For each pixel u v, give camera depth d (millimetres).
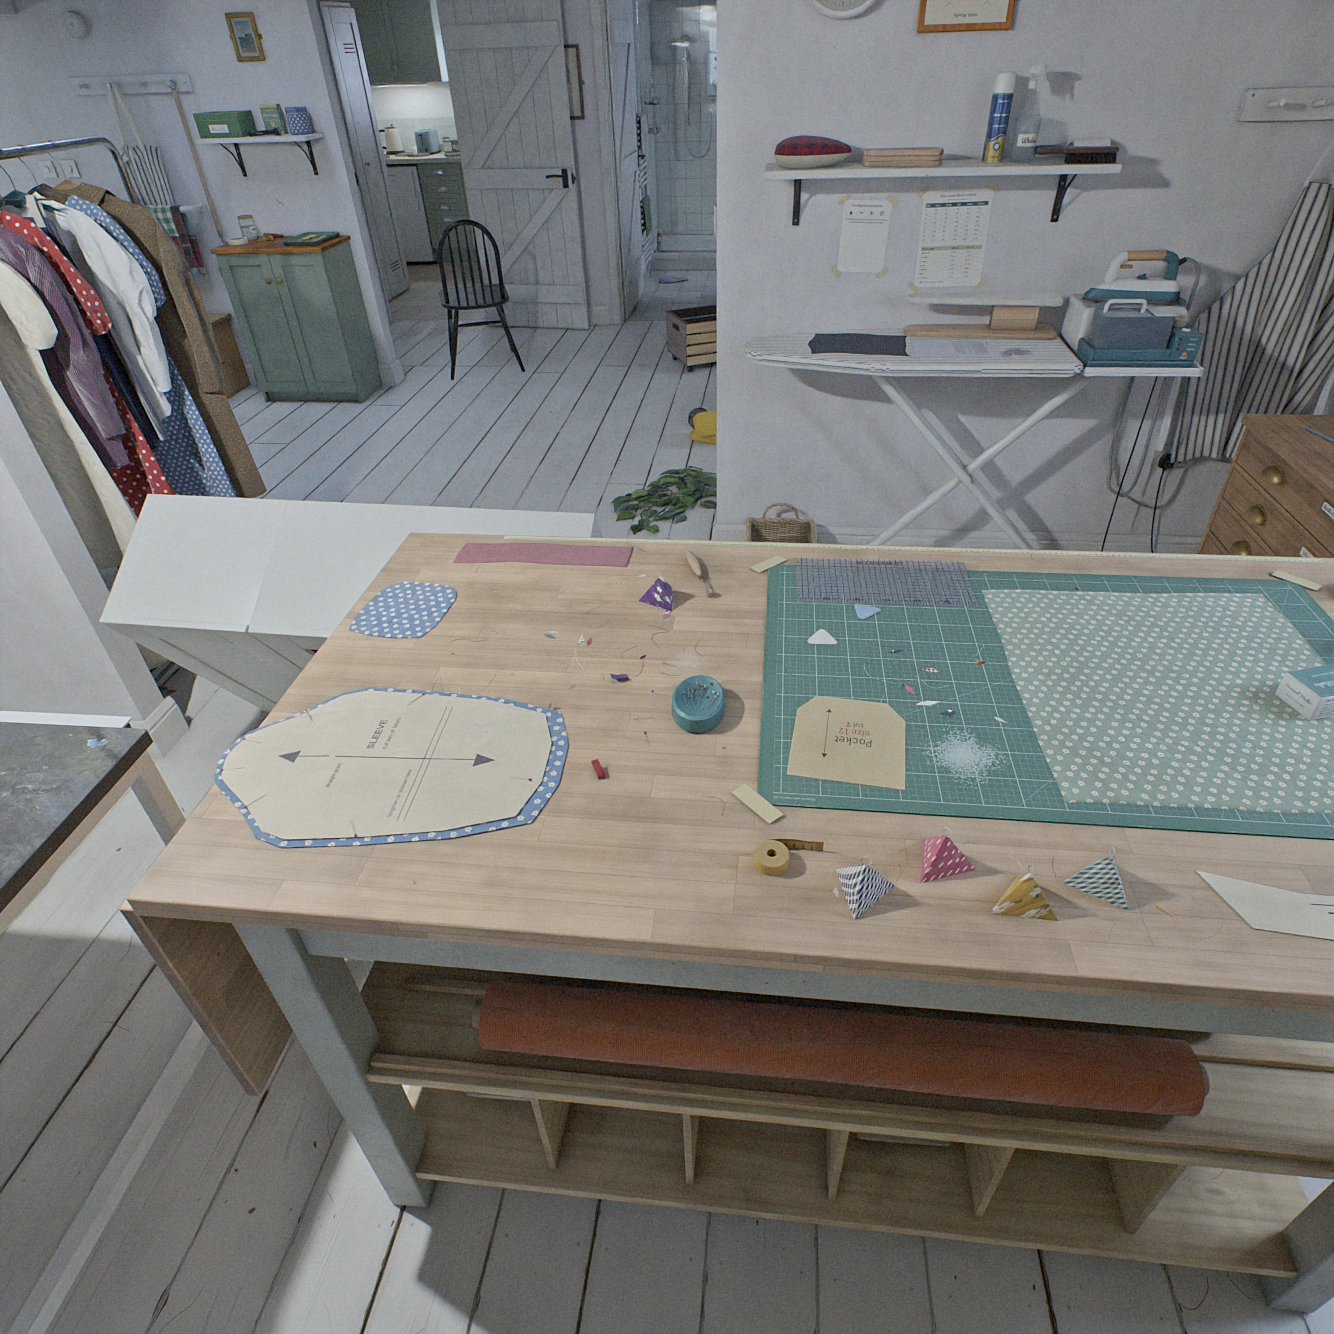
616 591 1466
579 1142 1481
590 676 1271
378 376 5223
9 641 2330
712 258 7573
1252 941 871
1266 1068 1212
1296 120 2367
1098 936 882
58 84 4488
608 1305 1396
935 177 2564
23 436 2026
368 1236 1488
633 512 3753
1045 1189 1399
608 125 5517
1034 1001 955
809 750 1118
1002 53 2365
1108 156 2353
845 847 989
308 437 4611
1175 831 993
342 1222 1507
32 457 2054
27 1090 1718
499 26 5155
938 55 2384
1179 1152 1125
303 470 4245
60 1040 1804
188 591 1957
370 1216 1513
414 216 7936
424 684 1268
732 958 895
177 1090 1509
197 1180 1571
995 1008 972
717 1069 1192
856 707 1187
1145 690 1199
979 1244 1450
